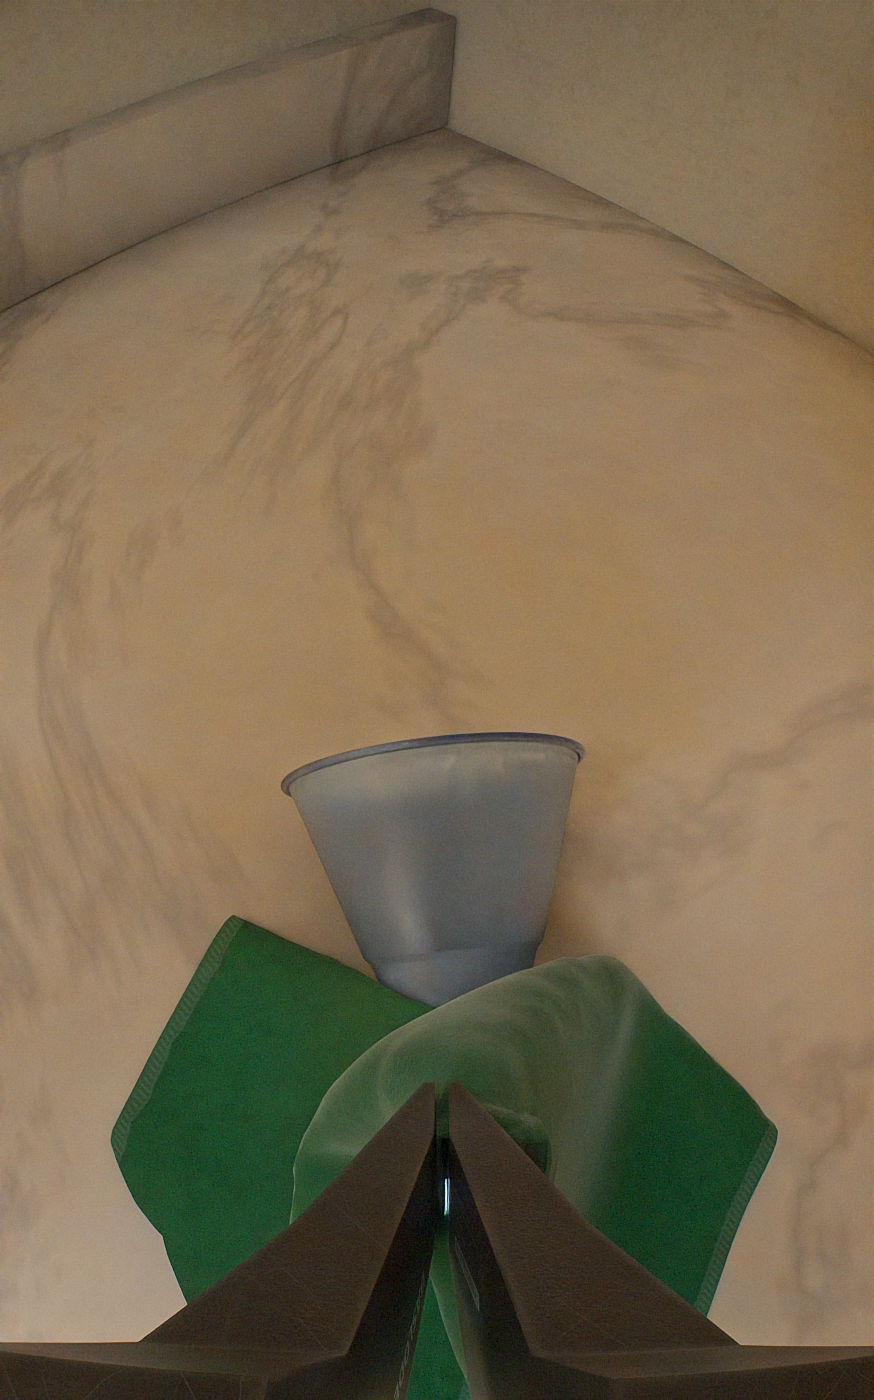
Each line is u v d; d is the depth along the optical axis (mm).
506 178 381
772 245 338
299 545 283
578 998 176
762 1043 229
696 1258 209
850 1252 210
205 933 238
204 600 275
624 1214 209
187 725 260
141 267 345
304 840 247
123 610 274
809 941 239
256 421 305
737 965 236
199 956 236
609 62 322
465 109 390
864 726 264
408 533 286
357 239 353
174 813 250
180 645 269
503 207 368
